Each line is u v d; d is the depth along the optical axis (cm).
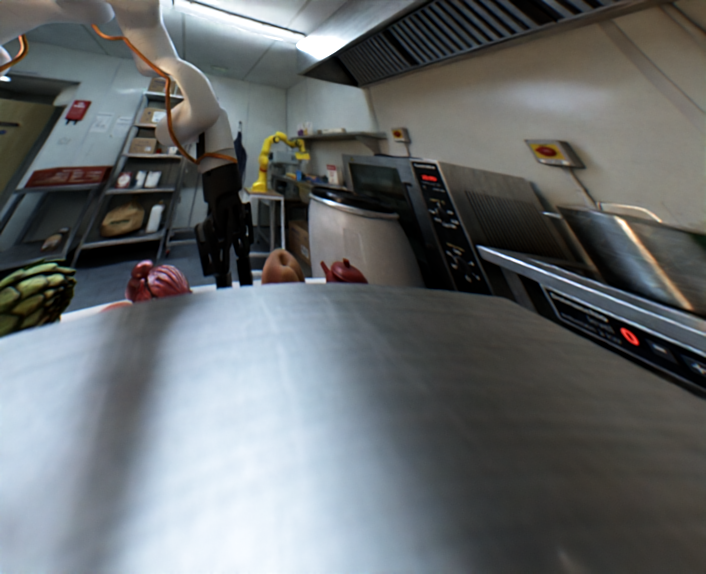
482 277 98.0
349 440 12.3
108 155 290.0
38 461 11.1
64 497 10.2
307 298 20.8
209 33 249.9
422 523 10.7
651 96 112.1
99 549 9.3
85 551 9.3
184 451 11.2
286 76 361.8
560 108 128.0
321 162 282.5
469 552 10.4
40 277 28.5
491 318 24.9
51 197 262.7
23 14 37.0
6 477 10.8
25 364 14.8
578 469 14.2
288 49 270.7
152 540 9.4
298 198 293.2
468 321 23.3
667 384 23.0
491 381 17.5
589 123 121.1
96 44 307.6
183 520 9.7
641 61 115.1
